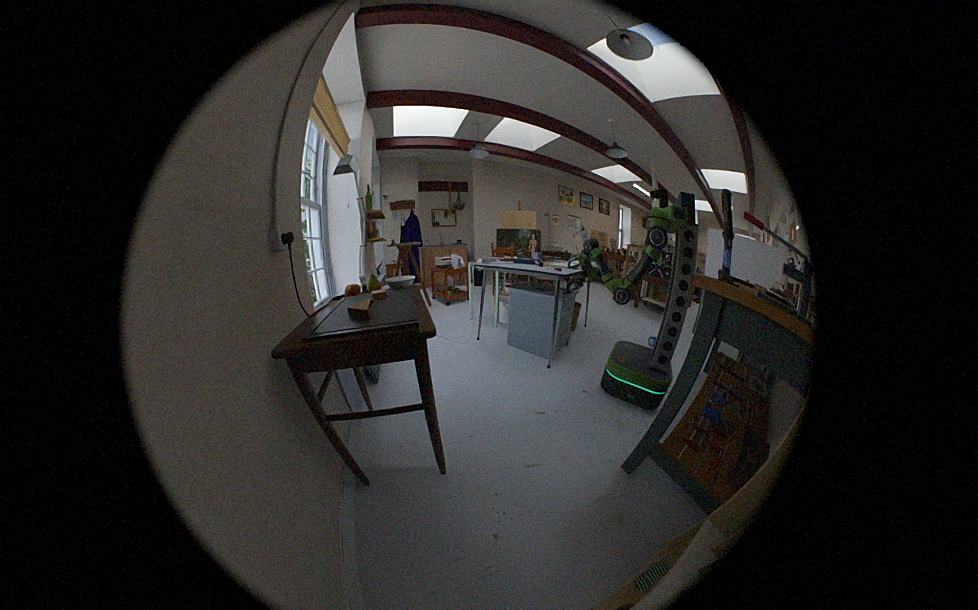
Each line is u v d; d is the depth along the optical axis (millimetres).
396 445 895
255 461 215
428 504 614
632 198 4197
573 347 1792
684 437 450
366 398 1068
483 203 4013
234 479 131
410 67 887
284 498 242
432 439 643
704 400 582
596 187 4538
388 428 997
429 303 3091
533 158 3129
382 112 1612
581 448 817
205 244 151
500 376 1450
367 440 903
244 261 291
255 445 237
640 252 3231
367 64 691
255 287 343
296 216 538
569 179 4324
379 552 383
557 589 227
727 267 306
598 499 543
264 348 368
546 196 4342
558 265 1591
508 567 354
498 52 724
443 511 587
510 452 859
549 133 2450
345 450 565
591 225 5032
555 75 928
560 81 1006
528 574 314
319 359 439
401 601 202
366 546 394
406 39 486
